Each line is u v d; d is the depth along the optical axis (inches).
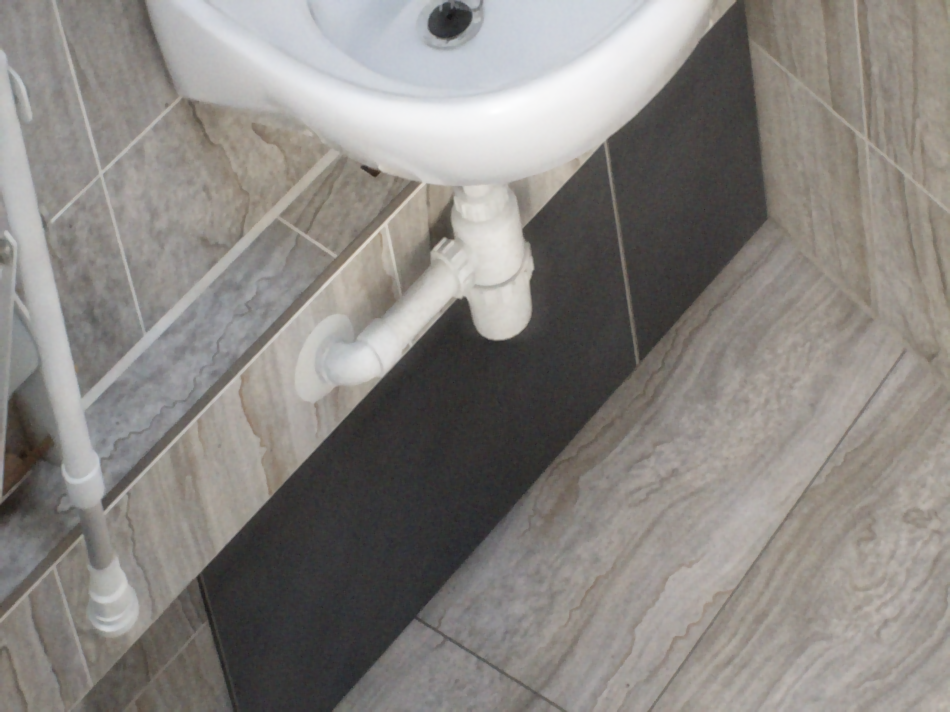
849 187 123.44
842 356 125.23
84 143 98.16
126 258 101.42
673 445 123.90
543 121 89.89
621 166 121.21
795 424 123.34
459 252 105.18
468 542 121.56
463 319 116.44
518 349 119.86
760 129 128.33
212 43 94.50
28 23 94.58
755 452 122.79
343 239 104.84
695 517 121.21
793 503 120.68
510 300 107.17
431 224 107.57
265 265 104.77
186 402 101.24
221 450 102.78
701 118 124.47
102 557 94.34
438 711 117.45
